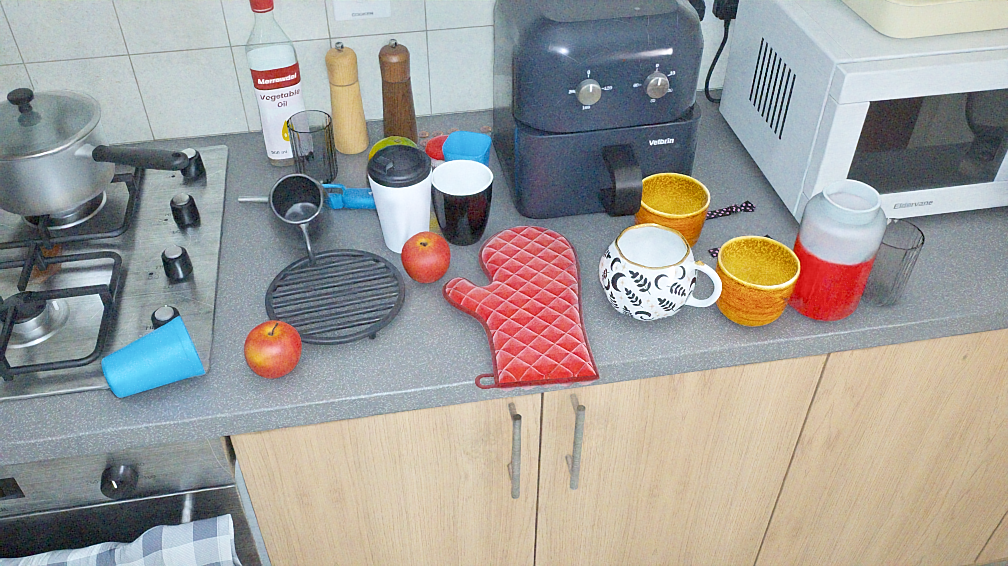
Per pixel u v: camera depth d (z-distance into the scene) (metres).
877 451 1.397
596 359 1.089
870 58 1.126
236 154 1.426
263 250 1.245
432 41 1.429
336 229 1.281
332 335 1.119
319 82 1.440
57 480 1.067
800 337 1.118
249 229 1.280
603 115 1.162
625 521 1.398
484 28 1.430
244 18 1.349
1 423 1.012
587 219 1.299
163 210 1.304
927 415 1.356
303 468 1.172
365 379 1.064
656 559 1.494
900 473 1.454
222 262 1.225
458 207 1.189
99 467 1.065
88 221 1.284
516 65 1.145
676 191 1.257
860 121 1.148
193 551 1.102
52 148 1.169
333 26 1.382
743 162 1.411
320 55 1.410
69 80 1.362
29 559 1.081
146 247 1.239
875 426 1.350
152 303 1.153
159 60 1.368
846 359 1.228
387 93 1.372
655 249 1.184
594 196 1.247
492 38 1.444
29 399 1.039
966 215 1.308
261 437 1.118
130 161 1.154
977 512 1.591
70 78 1.361
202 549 1.105
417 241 1.163
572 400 1.164
